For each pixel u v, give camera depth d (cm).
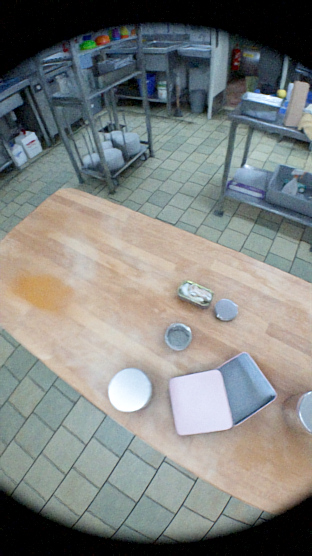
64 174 258.5
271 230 191.7
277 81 390.4
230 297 69.0
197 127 293.4
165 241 82.2
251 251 182.0
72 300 72.6
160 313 68.1
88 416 130.1
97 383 59.2
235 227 196.2
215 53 231.5
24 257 83.7
